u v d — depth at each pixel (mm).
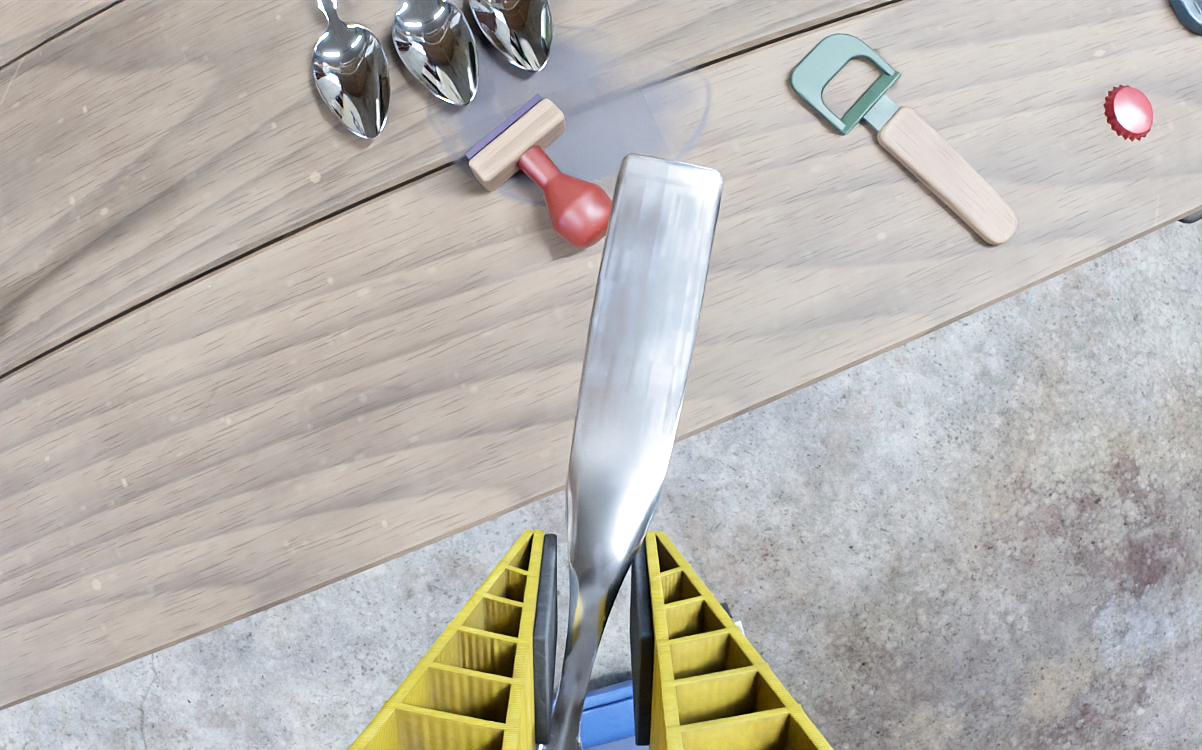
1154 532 1340
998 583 1328
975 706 1323
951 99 470
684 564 146
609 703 1102
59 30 455
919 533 1324
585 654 149
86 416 450
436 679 116
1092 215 472
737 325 464
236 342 454
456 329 458
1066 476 1335
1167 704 1336
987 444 1331
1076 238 472
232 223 455
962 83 471
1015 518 1331
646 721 131
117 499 450
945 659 1322
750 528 1315
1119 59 475
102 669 448
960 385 1331
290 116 457
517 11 461
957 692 1322
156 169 454
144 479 451
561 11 463
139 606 449
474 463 457
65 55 453
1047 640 1329
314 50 450
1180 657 1338
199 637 1281
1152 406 1343
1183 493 1343
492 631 135
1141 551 1338
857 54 463
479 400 458
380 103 451
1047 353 1337
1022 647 1328
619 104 463
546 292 460
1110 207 473
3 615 445
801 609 1316
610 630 1305
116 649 448
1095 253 472
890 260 467
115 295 452
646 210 165
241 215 455
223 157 455
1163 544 1340
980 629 1325
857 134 468
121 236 452
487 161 437
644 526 151
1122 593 1336
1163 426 1343
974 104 471
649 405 155
